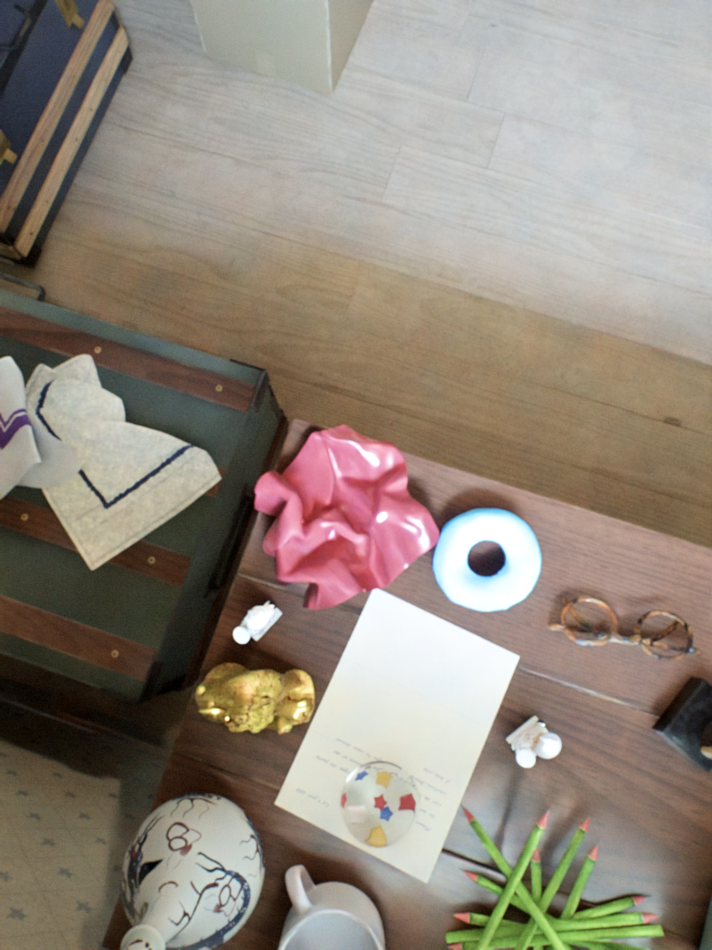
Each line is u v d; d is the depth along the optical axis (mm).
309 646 606
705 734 562
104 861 747
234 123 1584
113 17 1483
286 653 604
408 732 588
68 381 883
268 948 554
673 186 1535
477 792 578
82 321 948
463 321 1469
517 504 632
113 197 1545
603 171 1546
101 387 927
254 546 626
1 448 880
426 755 584
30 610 852
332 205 1534
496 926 529
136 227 1527
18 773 910
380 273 1496
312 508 611
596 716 590
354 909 509
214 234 1522
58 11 1314
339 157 1561
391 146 1566
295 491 586
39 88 1330
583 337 1458
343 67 1605
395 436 1415
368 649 604
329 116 1585
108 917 640
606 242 1507
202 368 931
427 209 1530
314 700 596
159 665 871
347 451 621
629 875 563
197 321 1475
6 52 1219
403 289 1487
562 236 1511
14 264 1510
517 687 596
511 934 530
